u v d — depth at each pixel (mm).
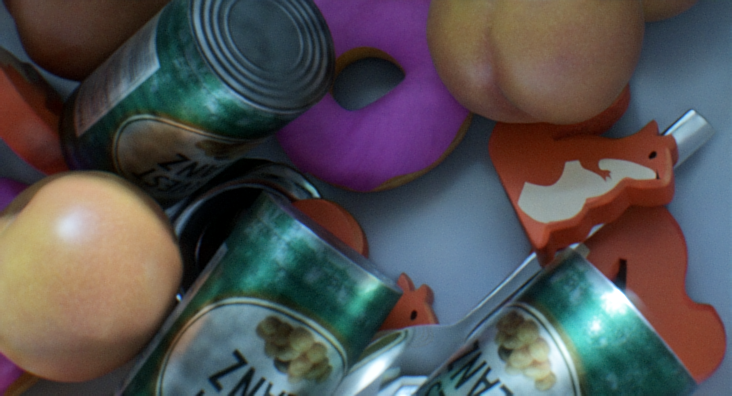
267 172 525
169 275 433
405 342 466
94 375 423
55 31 498
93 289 406
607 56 432
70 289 403
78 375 419
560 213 454
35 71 545
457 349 463
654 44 526
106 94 463
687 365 451
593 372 389
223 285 419
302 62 455
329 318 414
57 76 523
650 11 493
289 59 451
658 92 516
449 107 489
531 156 476
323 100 502
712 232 488
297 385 412
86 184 427
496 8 440
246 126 438
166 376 409
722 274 480
